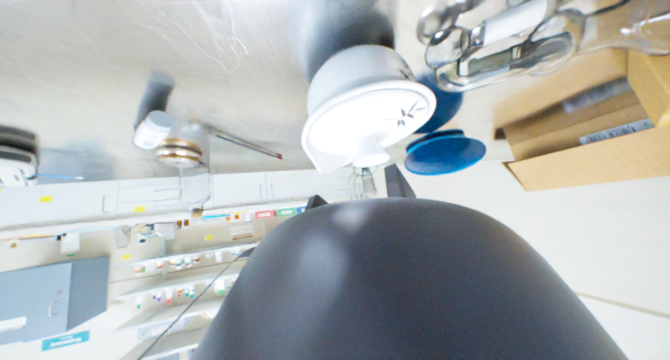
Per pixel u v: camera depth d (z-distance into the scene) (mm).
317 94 102
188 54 98
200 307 1361
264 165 313
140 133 139
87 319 1198
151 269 1390
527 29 108
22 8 69
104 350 1287
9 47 81
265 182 1382
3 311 1025
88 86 109
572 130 301
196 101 136
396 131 119
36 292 1079
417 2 87
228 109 150
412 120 109
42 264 1306
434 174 216
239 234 1693
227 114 157
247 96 138
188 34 88
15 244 1211
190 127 169
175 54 97
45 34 79
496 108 208
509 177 641
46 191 1041
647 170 236
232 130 184
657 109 136
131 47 90
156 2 74
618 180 261
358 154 114
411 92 86
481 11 94
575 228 503
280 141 225
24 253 1293
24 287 1071
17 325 1027
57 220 1024
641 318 414
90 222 1041
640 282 411
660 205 378
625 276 431
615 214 436
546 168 322
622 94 208
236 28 88
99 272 1315
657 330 396
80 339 1268
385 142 137
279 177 1419
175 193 1211
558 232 537
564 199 517
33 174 182
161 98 128
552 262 557
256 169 330
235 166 298
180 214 1167
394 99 87
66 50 87
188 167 238
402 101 89
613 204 437
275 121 178
